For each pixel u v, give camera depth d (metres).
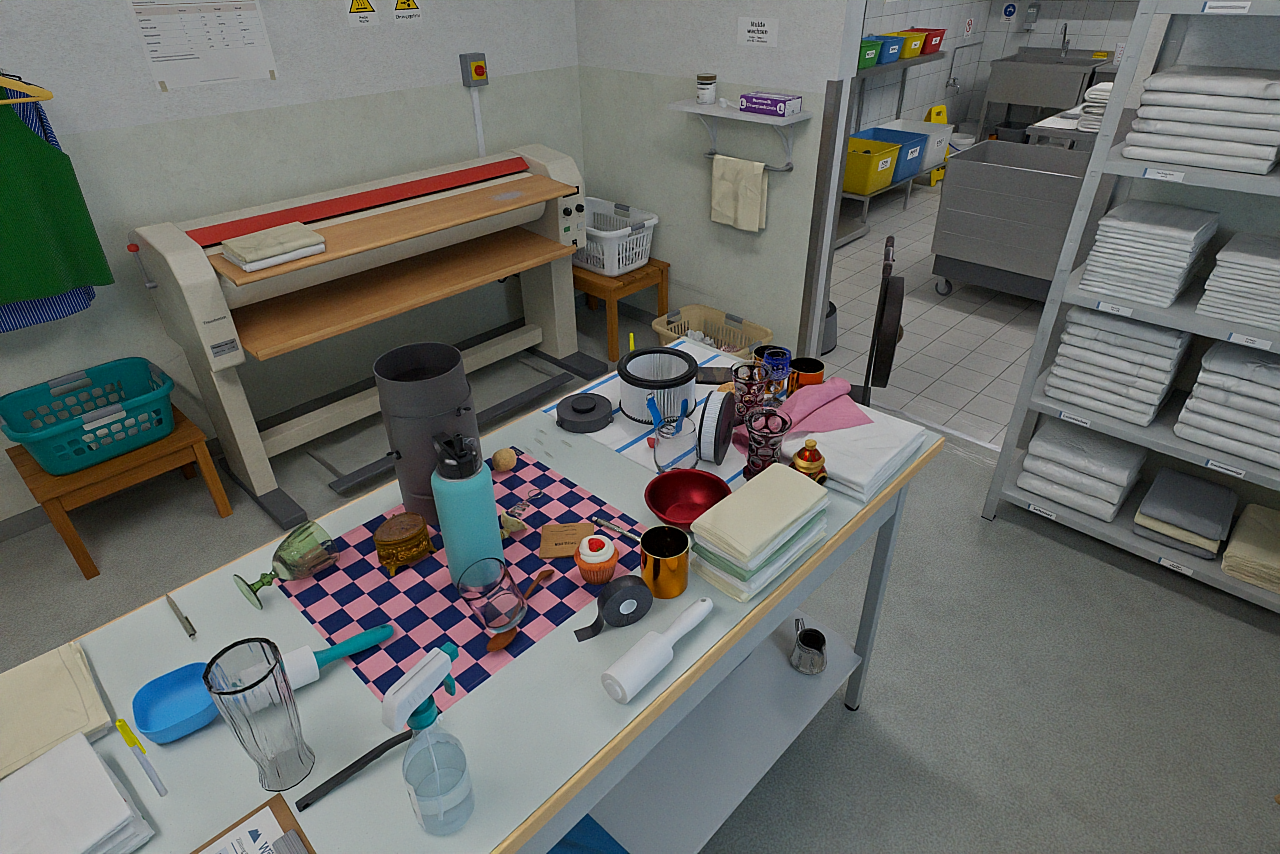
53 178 2.254
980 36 7.013
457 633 1.163
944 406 3.430
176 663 1.126
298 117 2.937
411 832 0.904
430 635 1.160
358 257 2.770
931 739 1.999
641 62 3.522
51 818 0.869
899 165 5.689
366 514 1.415
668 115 3.536
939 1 6.227
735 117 3.026
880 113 6.197
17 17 2.279
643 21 3.422
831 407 1.631
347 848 0.890
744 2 3.040
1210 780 1.899
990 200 4.037
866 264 4.971
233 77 2.731
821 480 1.413
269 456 2.945
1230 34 2.089
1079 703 2.089
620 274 3.719
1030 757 1.953
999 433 3.234
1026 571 2.525
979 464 3.044
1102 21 6.421
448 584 1.253
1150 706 2.080
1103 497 2.485
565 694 1.065
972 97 7.344
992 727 2.028
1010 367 3.734
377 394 3.204
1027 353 3.857
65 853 0.836
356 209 2.800
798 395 1.649
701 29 3.228
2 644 2.334
